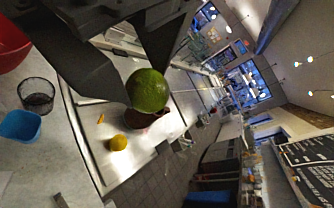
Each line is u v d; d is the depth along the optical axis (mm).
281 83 4839
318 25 1710
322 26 1663
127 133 480
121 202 1055
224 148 2351
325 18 1575
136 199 1173
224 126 4569
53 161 259
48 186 228
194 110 1117
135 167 466
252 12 3793
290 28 2389
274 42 3603
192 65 1681
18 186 190
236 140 2399
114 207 311
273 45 3806
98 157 359
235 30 5975
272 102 5575
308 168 1505
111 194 1029
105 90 58
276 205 1295
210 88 2172
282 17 1992
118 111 493
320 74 2201
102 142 390
